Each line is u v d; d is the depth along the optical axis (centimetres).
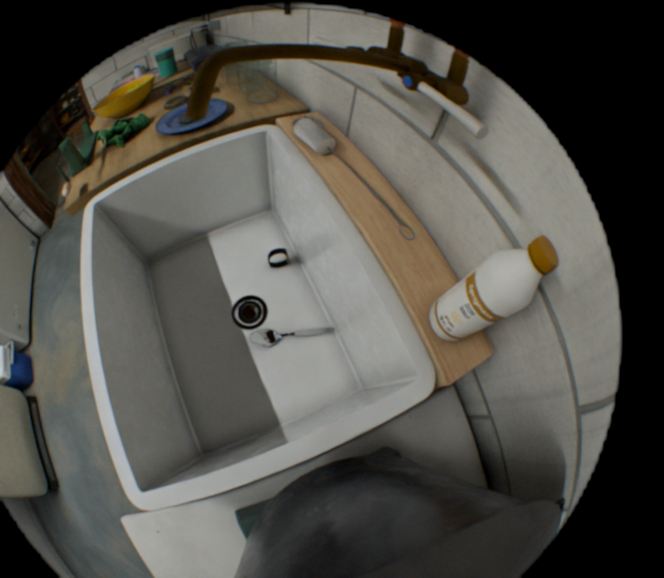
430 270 34.8
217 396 57.6
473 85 12.7
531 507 8.0
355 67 27.3
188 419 56.0
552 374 21.1
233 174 53.7
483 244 27.1
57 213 154.9
